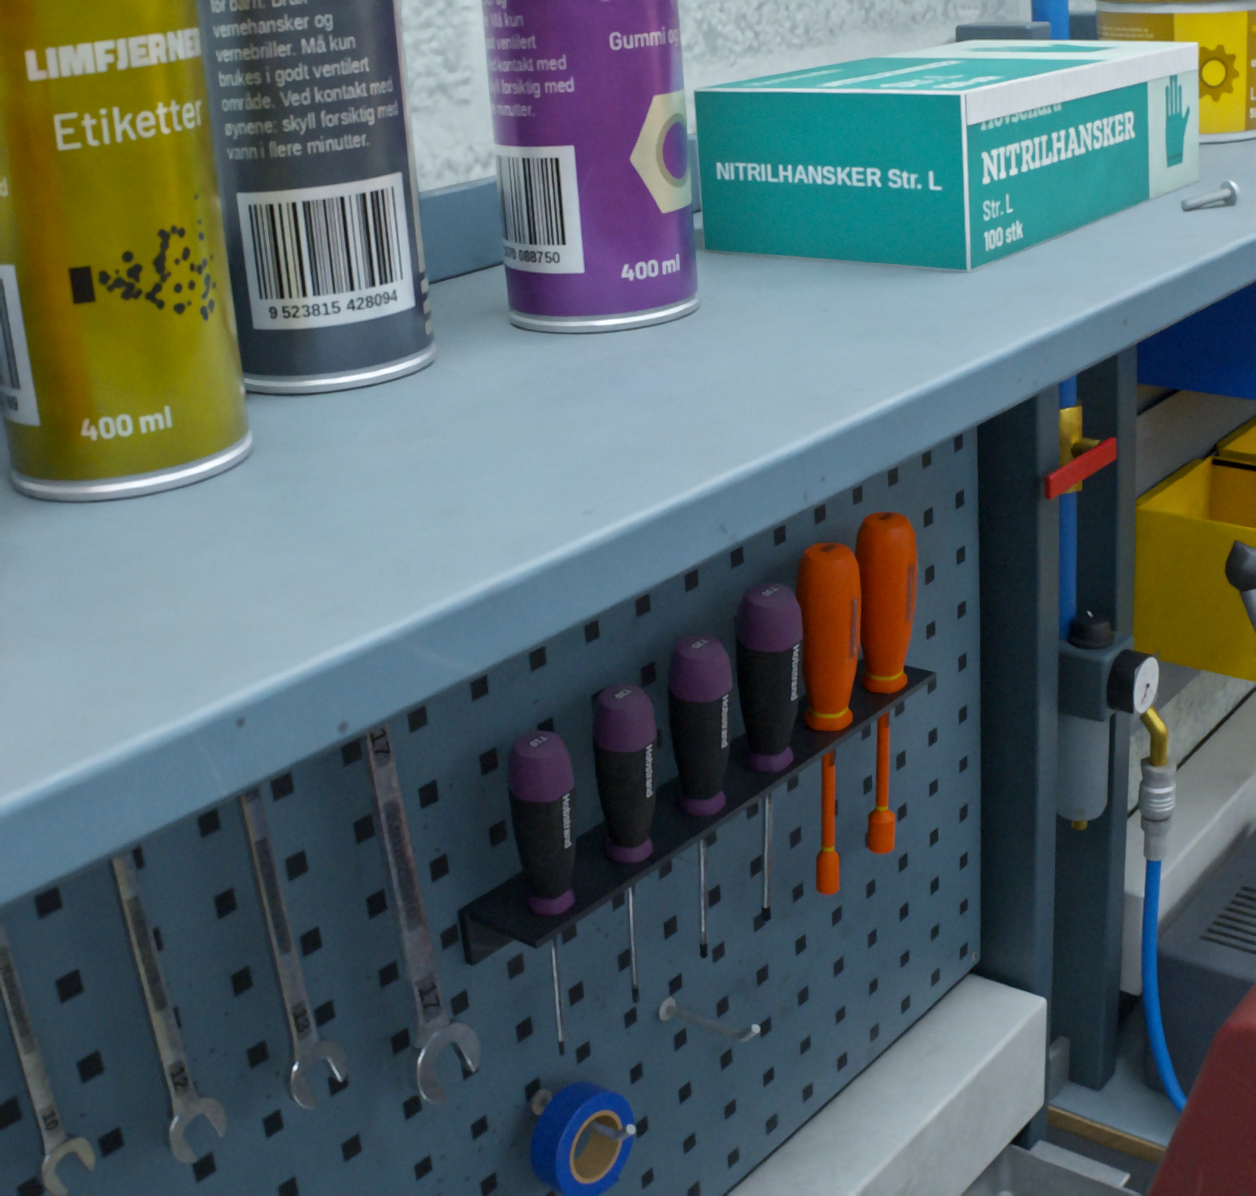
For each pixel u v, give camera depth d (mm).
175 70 406
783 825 981
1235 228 665
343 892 721
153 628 334
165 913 648
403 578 353
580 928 850
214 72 483
